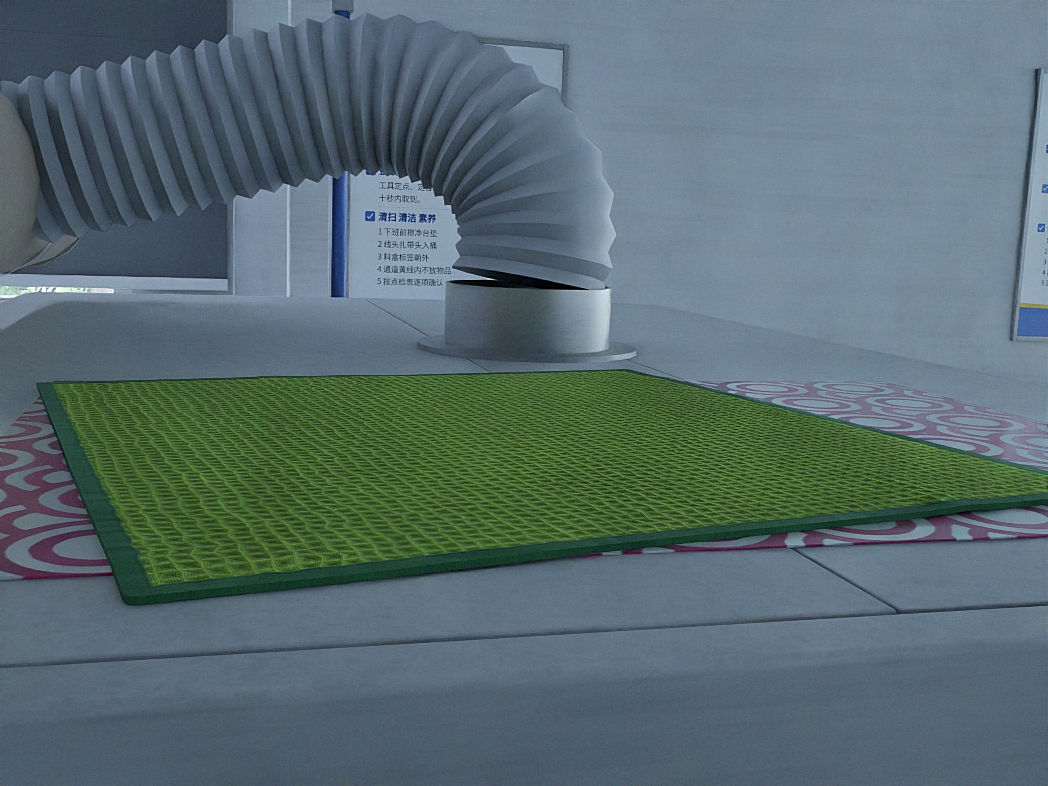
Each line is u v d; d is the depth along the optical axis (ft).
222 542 1.044
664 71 8.655
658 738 0.826
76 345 2.592
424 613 0.908
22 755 0.711
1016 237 9.686
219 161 2.715
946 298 9.604
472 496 1.256
